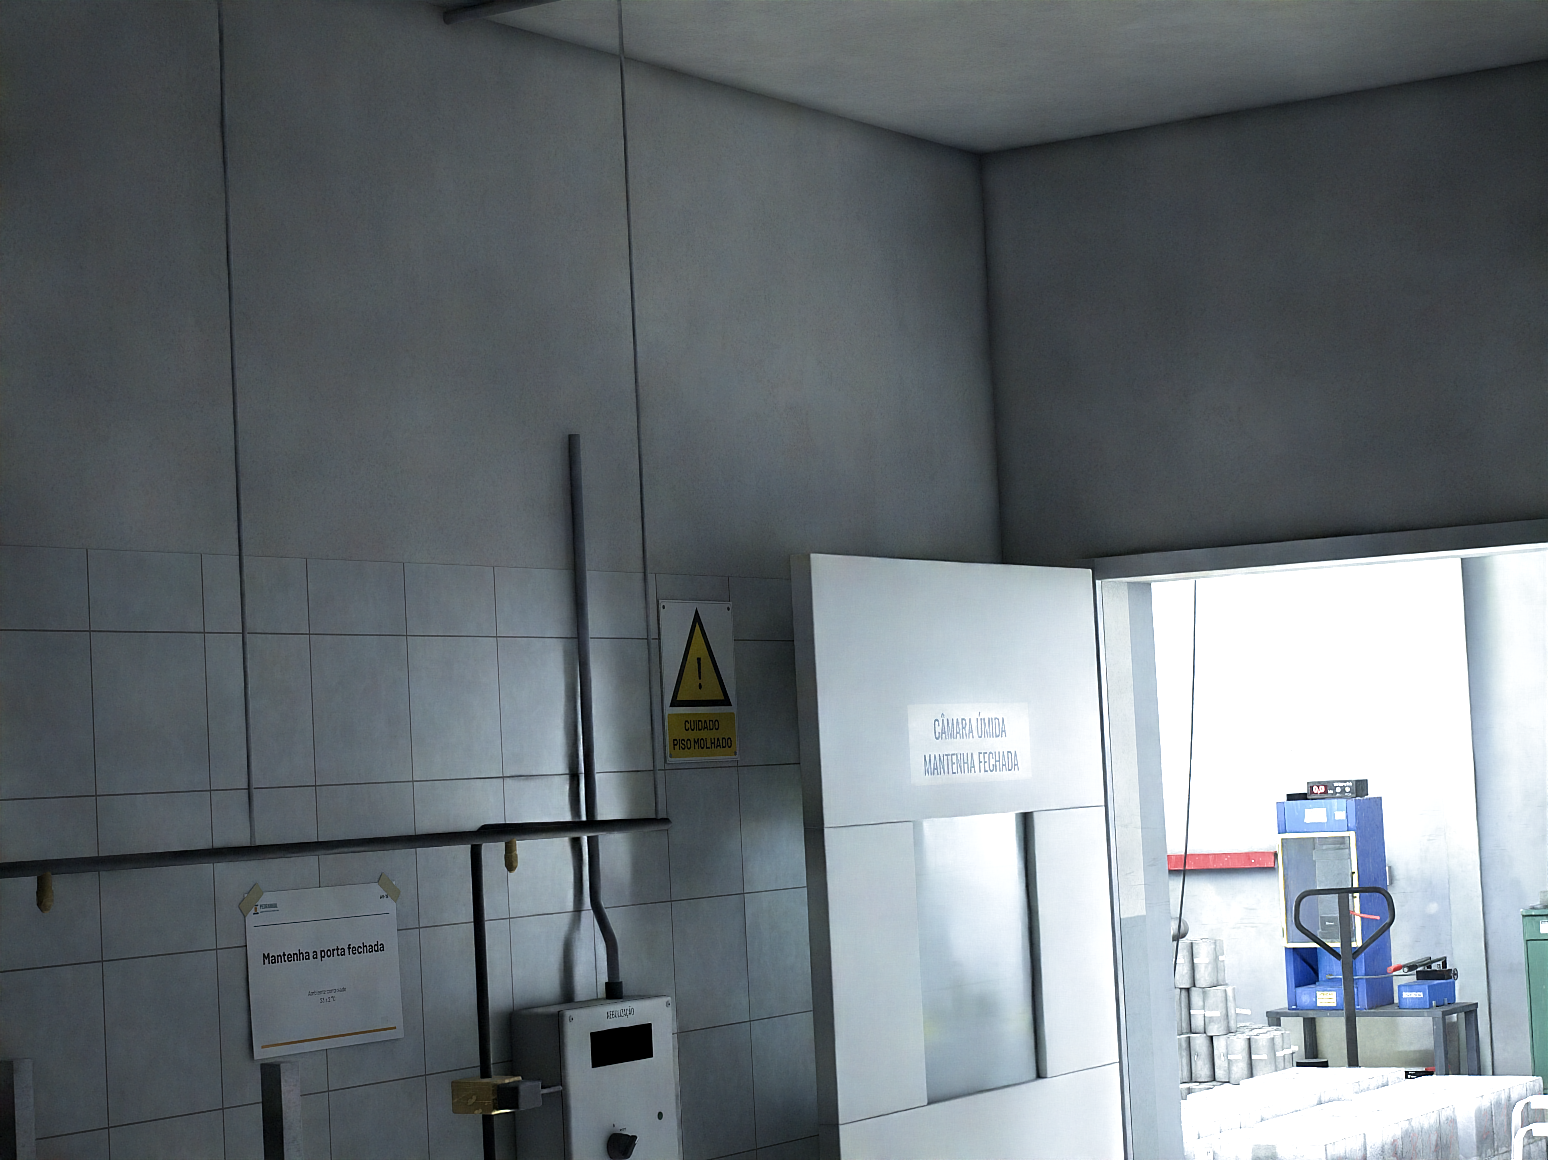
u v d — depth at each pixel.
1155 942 5.773
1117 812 5.685
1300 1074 10.490
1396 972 16.444
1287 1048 13.793
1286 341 5.516
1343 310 5.459
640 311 4.911
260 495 4.157
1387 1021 16.465
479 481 4.544
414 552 4.411
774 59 4.993
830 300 5.381
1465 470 5.333
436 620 4.438
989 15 4.770
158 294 4.025
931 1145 5.053
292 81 4.270
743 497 5.113
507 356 4.621
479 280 4.579
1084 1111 5.488
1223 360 5.580
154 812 3.949
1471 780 16.112
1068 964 5.479
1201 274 5.608
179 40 4.092
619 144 4.897
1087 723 5.604
